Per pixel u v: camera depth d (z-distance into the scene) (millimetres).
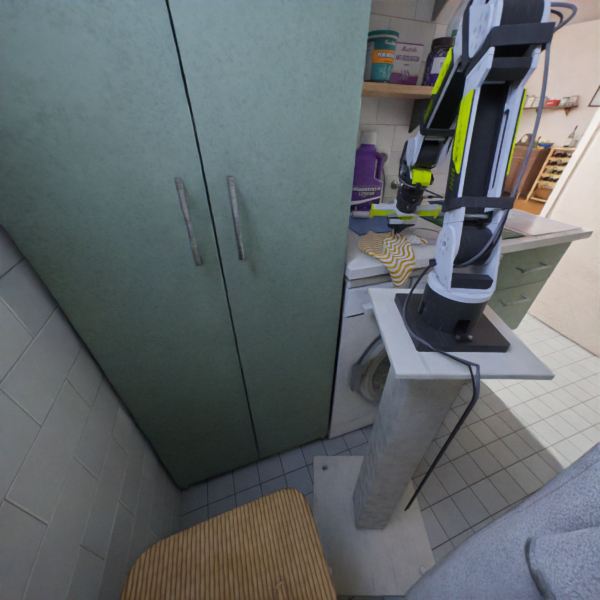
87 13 335
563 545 213
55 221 431
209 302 606
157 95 391
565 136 4750
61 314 520
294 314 715
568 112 4659
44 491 408
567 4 339
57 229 437
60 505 434
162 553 483
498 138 377
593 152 1607
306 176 528
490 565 327
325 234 615
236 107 430
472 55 351
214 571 465
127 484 645
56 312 507
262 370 792
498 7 313
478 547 355
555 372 1591
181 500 1017
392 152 1194
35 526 385
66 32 337
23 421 393
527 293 1130
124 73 370
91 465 525
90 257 474
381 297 520
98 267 487
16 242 430
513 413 1356
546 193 4903
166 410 744
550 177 4930
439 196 627
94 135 392
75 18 334
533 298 1173
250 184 500
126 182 433
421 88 892
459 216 366
